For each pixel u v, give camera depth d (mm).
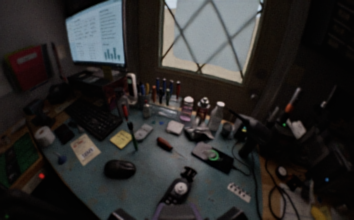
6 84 321
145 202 271
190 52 646
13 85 373
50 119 440
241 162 388
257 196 274
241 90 640
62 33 603
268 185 306
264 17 371
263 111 619
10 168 203
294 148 389
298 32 310
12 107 392
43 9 367
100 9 326
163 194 296
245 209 252
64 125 448
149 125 526
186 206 95
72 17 384
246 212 244
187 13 517
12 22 226
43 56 478
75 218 590
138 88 563
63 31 603
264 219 216
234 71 603
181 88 814
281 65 440
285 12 310
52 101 578
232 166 371
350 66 166
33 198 131
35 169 275
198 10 488
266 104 588
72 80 576
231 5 412
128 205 257
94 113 524
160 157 399
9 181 168
